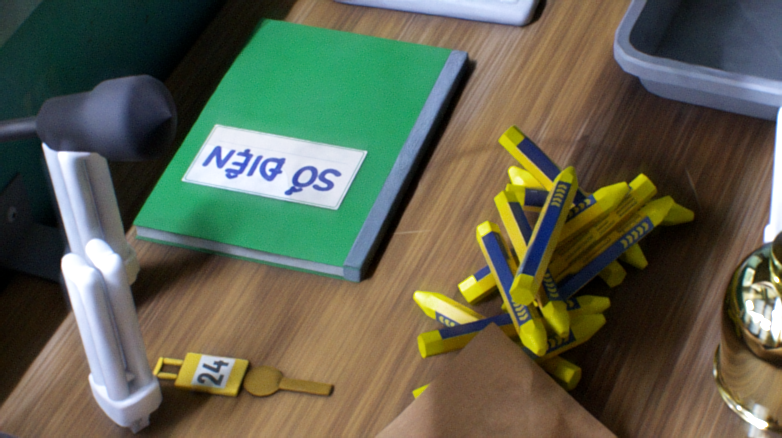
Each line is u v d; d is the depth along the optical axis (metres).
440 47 1.318
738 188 1.195
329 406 1.094
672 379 1.087
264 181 1.215
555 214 1.112
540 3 1.344
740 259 1.151
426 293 1.134
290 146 1.237
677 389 1.082
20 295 1.178
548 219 1.108
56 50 1.205
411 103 1.260
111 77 1.276
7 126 0.790
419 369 1.108
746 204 1.184
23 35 1.166
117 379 1.049
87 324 1.036
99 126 0.747
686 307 1.126
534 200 1.162
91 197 1.099
